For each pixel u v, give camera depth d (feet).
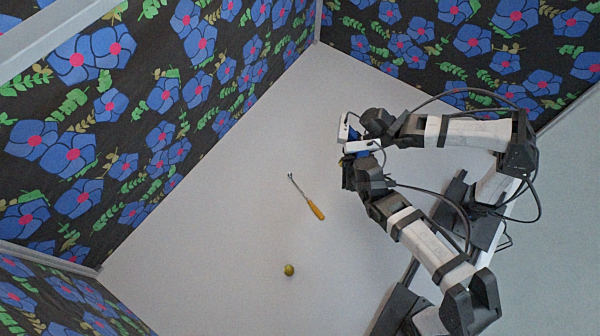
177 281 3.335
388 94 4.457
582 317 5.579
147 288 3.303
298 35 4.397
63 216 2.641
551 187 6.685
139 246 3.495
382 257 3.456
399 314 3.126
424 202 3.742
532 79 3.484
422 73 4.260
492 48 3.487
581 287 5.801
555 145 7.144
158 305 3.231
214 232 3.569
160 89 2.800
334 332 3.130
